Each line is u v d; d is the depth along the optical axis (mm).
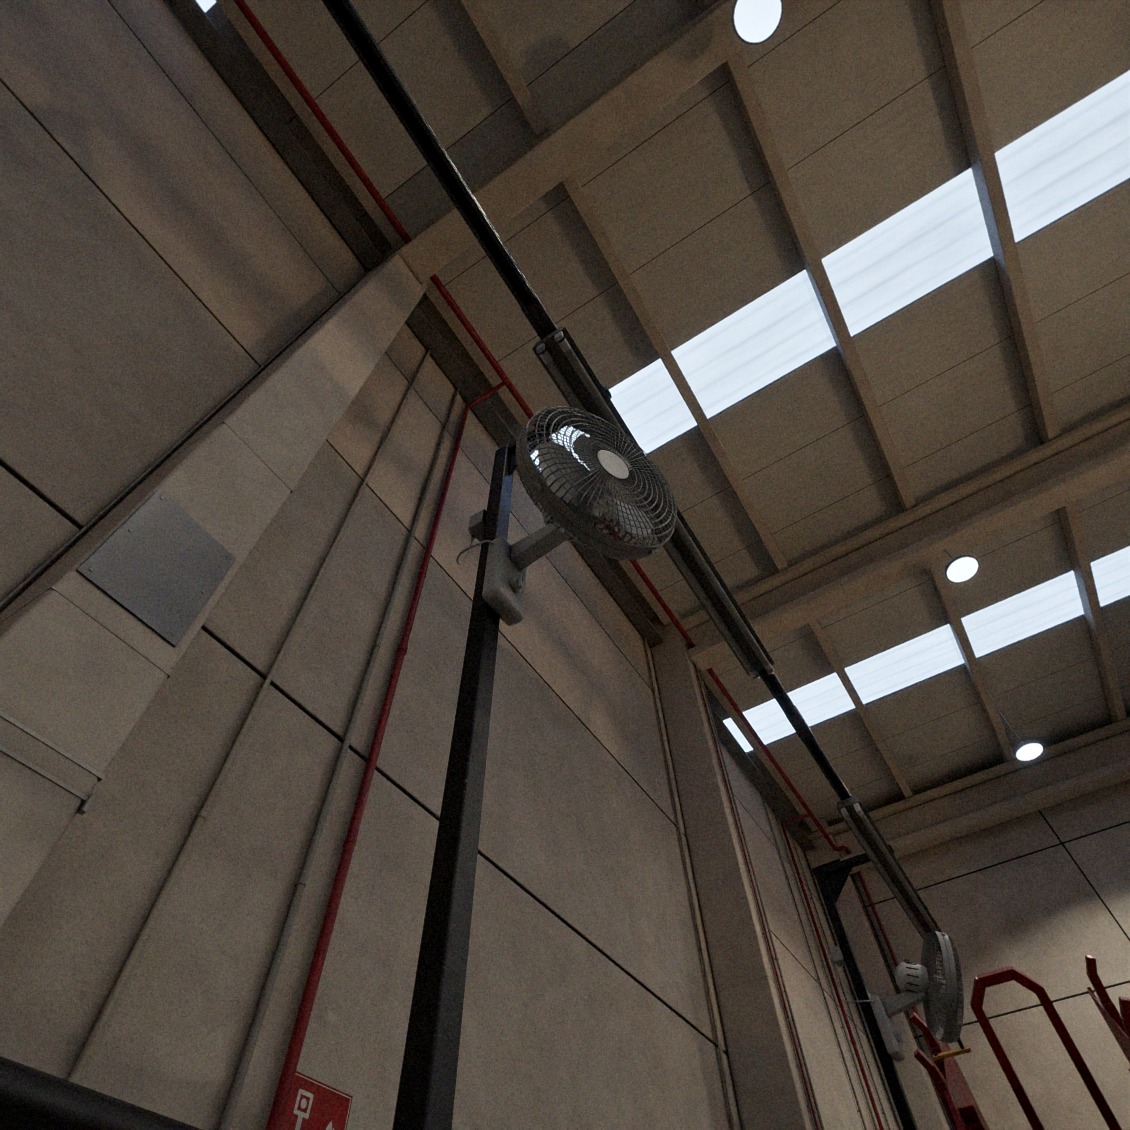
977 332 7883
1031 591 10094
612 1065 4078
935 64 6453
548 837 4690
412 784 3683
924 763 12164
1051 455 8395
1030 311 7529
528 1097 3331
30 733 1685
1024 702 11351
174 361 3612
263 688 3030
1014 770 11775
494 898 3841
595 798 5672
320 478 4313
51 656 1820
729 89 6522
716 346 7943
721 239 7260
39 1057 1805
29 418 2686
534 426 7584
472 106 6546
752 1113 5185
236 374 4048
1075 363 8119
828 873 3661
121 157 4067
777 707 11334
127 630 2053
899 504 9148
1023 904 10615
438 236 6251
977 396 8320
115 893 2152
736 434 8521
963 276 7532
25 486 2537
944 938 3077
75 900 2048
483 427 7784
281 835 2797
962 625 10058
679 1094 4601
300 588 3637
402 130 6641
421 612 4624
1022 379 8213
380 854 3232
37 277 3062
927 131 6755
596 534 1455
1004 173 7018
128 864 2227
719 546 9454
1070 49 6414
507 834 4263
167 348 3612
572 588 7856
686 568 2357
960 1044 4851
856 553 9054
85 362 3073
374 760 3394
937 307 7713
